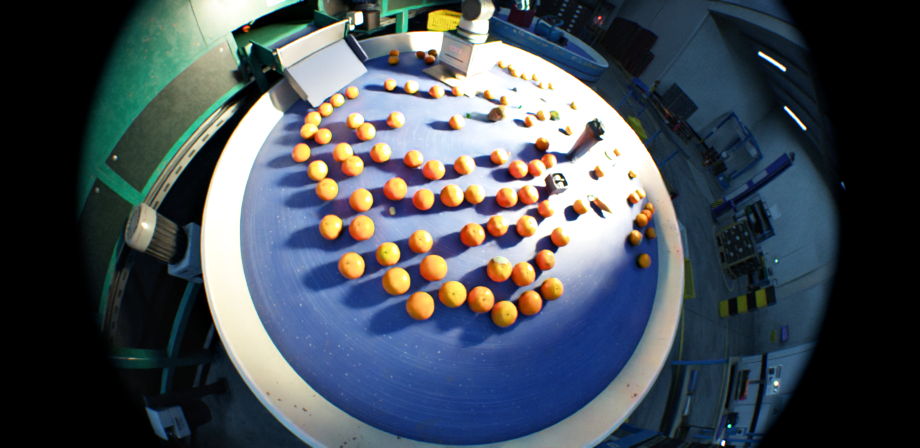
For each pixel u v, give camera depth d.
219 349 0.617
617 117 1.037
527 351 0.453
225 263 0.331
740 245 1.764
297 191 0.535
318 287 0.431
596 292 0.568
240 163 0.479
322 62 0.658
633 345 0.488
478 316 0.481
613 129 1.081
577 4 4.783
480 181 0.682
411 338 0.427
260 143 0.574
